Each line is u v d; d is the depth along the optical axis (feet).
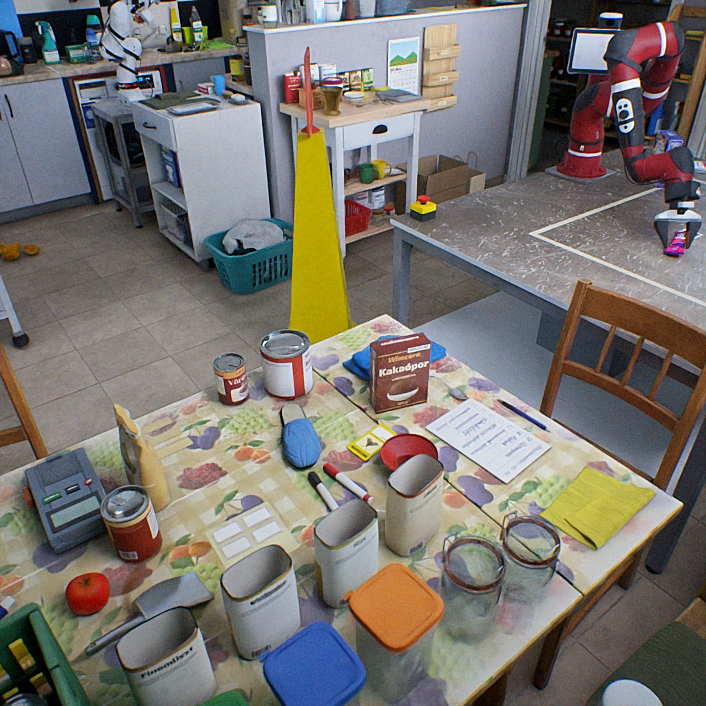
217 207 11.033
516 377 7.379
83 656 2.854
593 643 5.389
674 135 7.927
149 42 14.987
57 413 8.133
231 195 11.097
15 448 7.580
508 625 2.957
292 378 4.304
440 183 12.320
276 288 10.937
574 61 7.841
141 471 3.370
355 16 11.335
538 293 5.872
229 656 2.848
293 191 11.633
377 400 4.206
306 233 7.406
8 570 3.251
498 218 7.343
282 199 11.563
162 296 10.756
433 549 3.333
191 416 4.290
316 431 4.142
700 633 3.885
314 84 9.877
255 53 10.337
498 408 4.317
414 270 11.445
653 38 6.306
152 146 11.549
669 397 7.019
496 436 4.050
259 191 11.418
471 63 12.919
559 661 5.261
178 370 8.908
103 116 12.416
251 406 4.372
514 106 14.255
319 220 7.330
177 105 10.470
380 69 11.583
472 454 3.913
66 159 13.681
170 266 11.734
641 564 6.059
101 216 13.922
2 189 13.161
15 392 4.527
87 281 11.274
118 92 12.443
